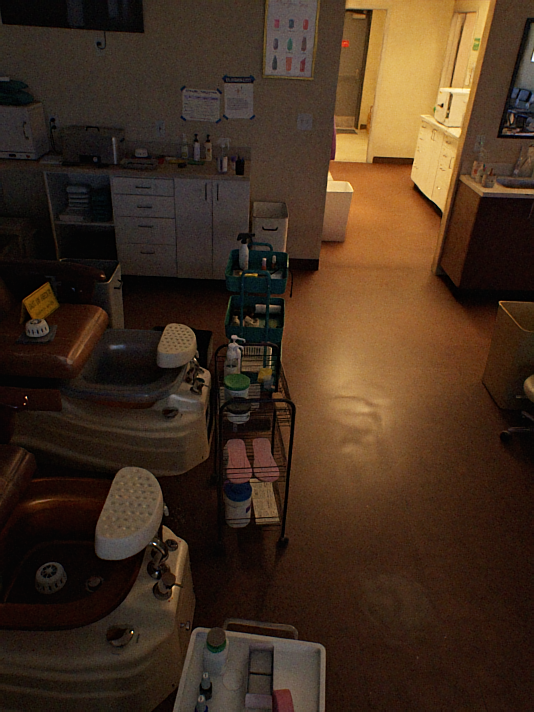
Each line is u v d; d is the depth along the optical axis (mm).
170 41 3992
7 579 1790
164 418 2523
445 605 2090
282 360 3550
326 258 5149
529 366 3029
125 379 2836
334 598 2092
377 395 3259
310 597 2090
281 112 4234
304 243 4763
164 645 1672
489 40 4009
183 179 3968
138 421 2490
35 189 4515
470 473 2719
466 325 4093
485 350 3782
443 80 8210
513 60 4075
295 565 2210
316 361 3558
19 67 4071
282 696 1148
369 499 2536
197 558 2217
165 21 3930
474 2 7094
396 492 2583
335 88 4154
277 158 4404
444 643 1962
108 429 2478
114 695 1632
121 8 3829
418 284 4716
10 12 3839
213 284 4459
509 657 1931
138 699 1670
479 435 2979
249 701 1265
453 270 4529
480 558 2283
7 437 1874
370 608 2063
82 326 2565
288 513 2441
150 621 1651
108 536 1513
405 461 2771
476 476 2702
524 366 3029
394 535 2364
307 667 1363
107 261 3330
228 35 3976
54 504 1898
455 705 1787
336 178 7875
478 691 1828
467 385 3396
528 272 4357
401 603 2087
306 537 2332
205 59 4050
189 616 1926
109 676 1596
